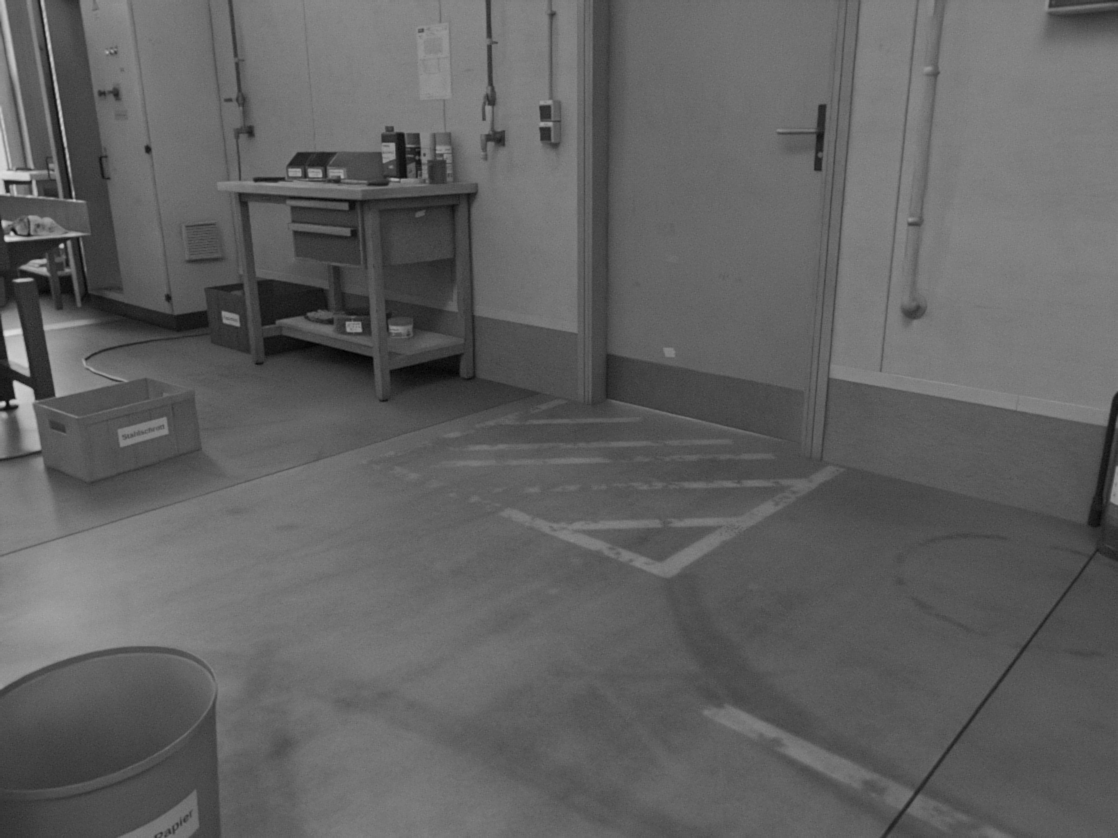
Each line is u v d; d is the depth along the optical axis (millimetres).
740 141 3020
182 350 4649
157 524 2532
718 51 3001
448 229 3826
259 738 1620
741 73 2963
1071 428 2448
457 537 2431
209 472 2927
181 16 4787
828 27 2736
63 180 5408
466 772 1528
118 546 2397
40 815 1003
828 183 2744
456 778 1514
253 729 1645
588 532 2455
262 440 3236
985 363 2563
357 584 2179
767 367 3143
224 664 1851
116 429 2881
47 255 5689
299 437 3265
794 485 2772
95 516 2591
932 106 2446
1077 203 2320
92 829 1025
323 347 4686
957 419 2651
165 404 3002
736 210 3088
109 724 1282
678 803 1452
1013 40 2336
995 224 2464
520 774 1522
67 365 4358
